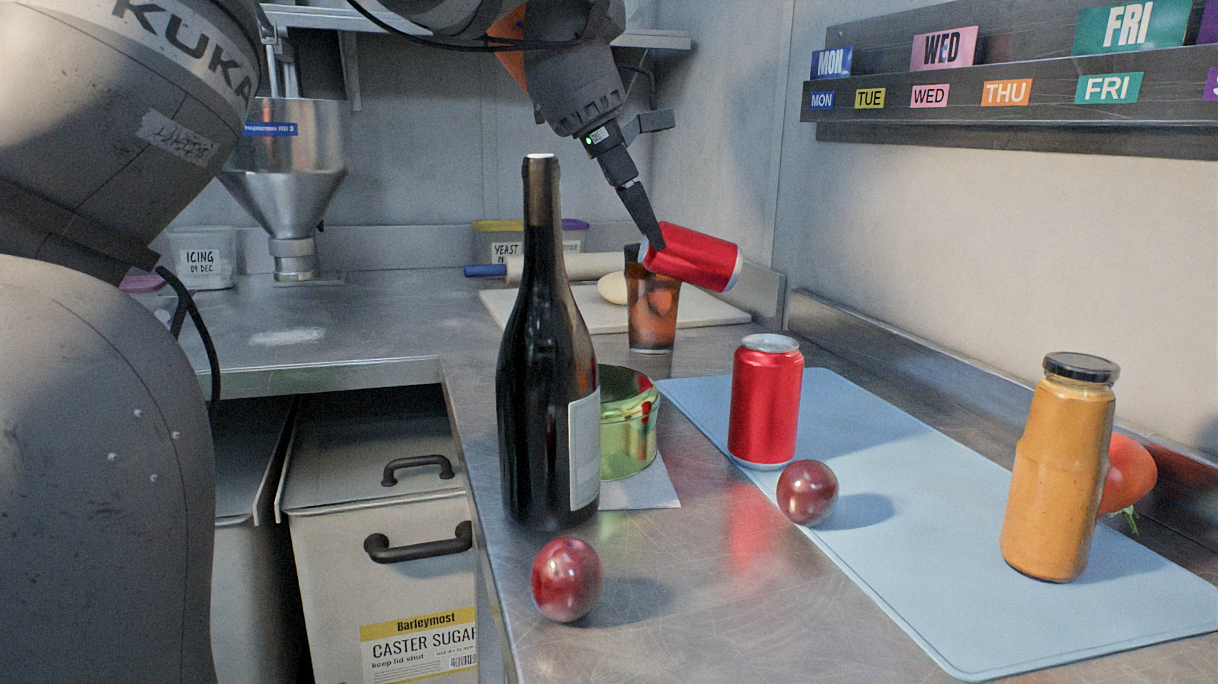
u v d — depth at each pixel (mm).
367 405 1503
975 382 827
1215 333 608
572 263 1537
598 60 835
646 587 535
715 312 1334
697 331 1268
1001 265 810
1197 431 626
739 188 1394
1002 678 456
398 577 1199
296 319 1285
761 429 693
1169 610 523
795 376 684
